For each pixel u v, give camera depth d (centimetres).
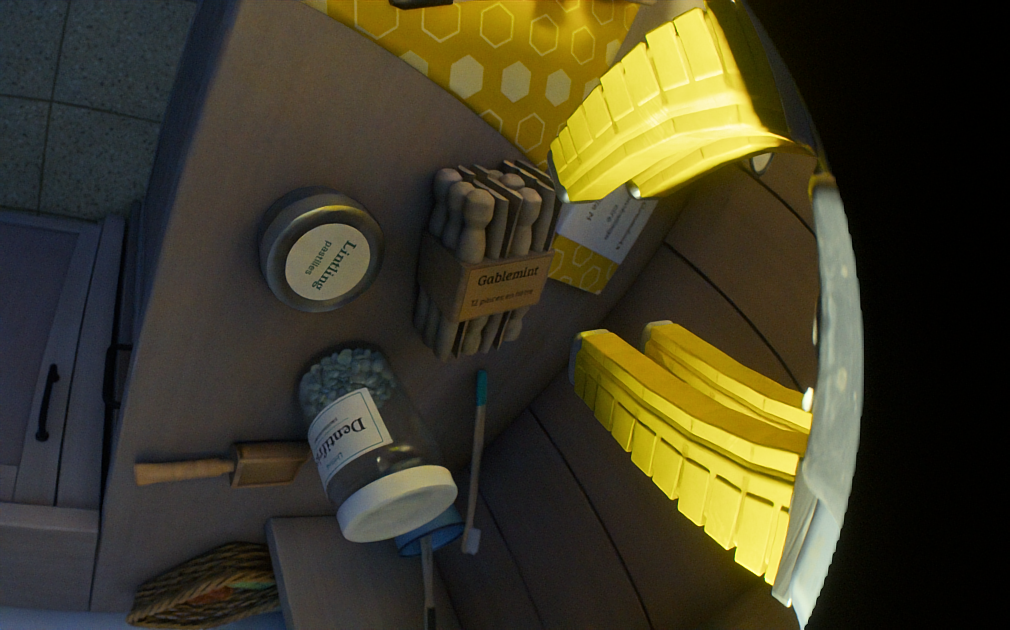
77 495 48.0
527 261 19.2
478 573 40.6
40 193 98.1
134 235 89.8
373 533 23.6
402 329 28.1
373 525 22.6
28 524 41.2
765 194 13.6
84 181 98.3
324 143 18.4
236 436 33.9
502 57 15.4
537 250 19.1
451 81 16.4
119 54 78.1
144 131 92.1
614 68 5.6
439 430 38.8
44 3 66.2
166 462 32.7
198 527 45.5
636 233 23.0
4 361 60.0
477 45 15.0
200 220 20.5
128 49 77.6
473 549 35.2
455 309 21.1
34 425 53.1
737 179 16.3
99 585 57.0
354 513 21.1
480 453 33.9
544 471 35.7
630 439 8.2
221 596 54.5
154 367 27.2
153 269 23.3
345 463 22.6
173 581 51.6
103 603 64.5
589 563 28.4
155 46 78.1
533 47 14.8
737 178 16.2
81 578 54.1
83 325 70.7
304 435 35.3
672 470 6.2
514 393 36.8
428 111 17.5
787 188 10.8
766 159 10.0
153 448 33.4
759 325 15.9
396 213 21.6
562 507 32.8
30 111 83.1
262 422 33.1
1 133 85.0
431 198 21.1
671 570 20.4
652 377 7.7
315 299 21.1
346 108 17.2
